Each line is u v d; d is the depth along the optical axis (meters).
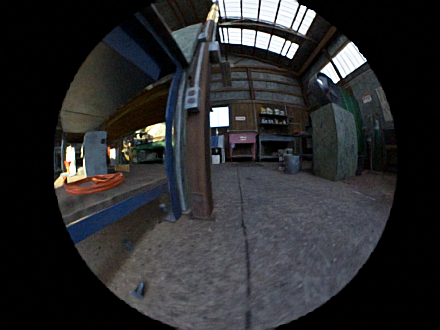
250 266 0.165
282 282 0.087
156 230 0.282
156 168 2.153
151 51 0.170
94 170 0.211
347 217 0.172
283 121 3.200
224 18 1.080
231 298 0.071
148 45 0.134
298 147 3.229
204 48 0.346
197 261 0.184
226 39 2.315
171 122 0.376
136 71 0.174
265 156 2.840
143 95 0.496
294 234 0.248
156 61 0.228
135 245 0.166
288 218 0.355
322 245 0.140
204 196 0.408
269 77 3.250
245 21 1.124
